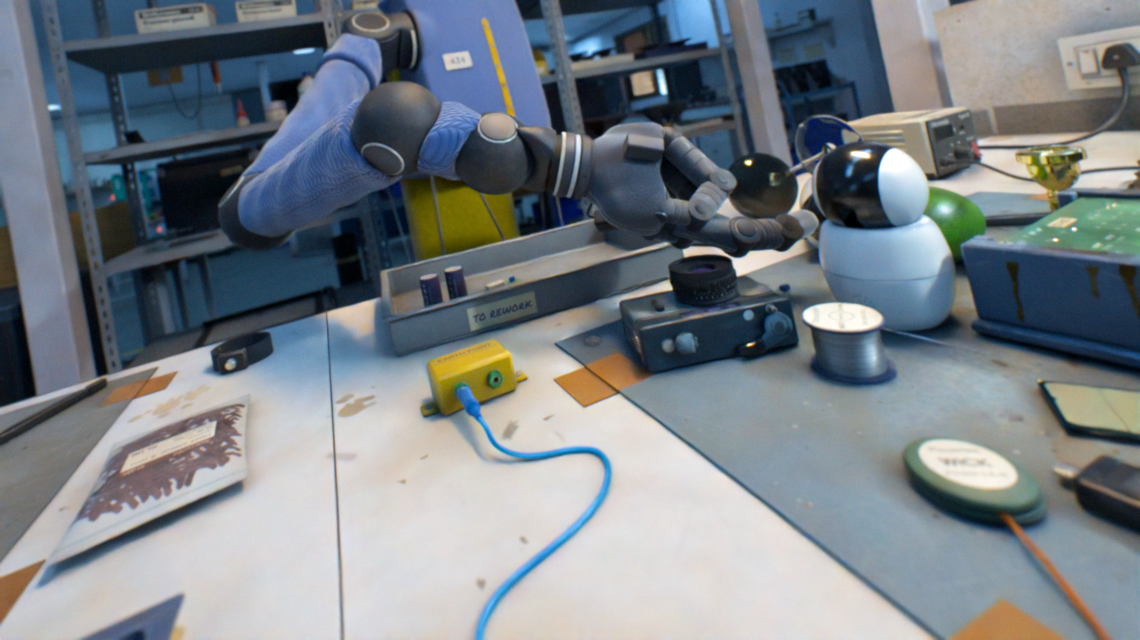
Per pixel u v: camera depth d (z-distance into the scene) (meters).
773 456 0.265
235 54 2.046
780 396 0.313
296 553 0.266
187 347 1.744
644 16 7.344
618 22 7.958
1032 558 0.195
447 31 1.278
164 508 0.313
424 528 0.265
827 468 0.251
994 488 0.213
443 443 0.336
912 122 0.746
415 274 0.689
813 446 0.267
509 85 1.308
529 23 6.981
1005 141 0.915
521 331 0.496
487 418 0.356
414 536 0.261
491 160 0.445
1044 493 0.220
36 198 1.430
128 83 5.753
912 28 1.138
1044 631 0.171
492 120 0.458
